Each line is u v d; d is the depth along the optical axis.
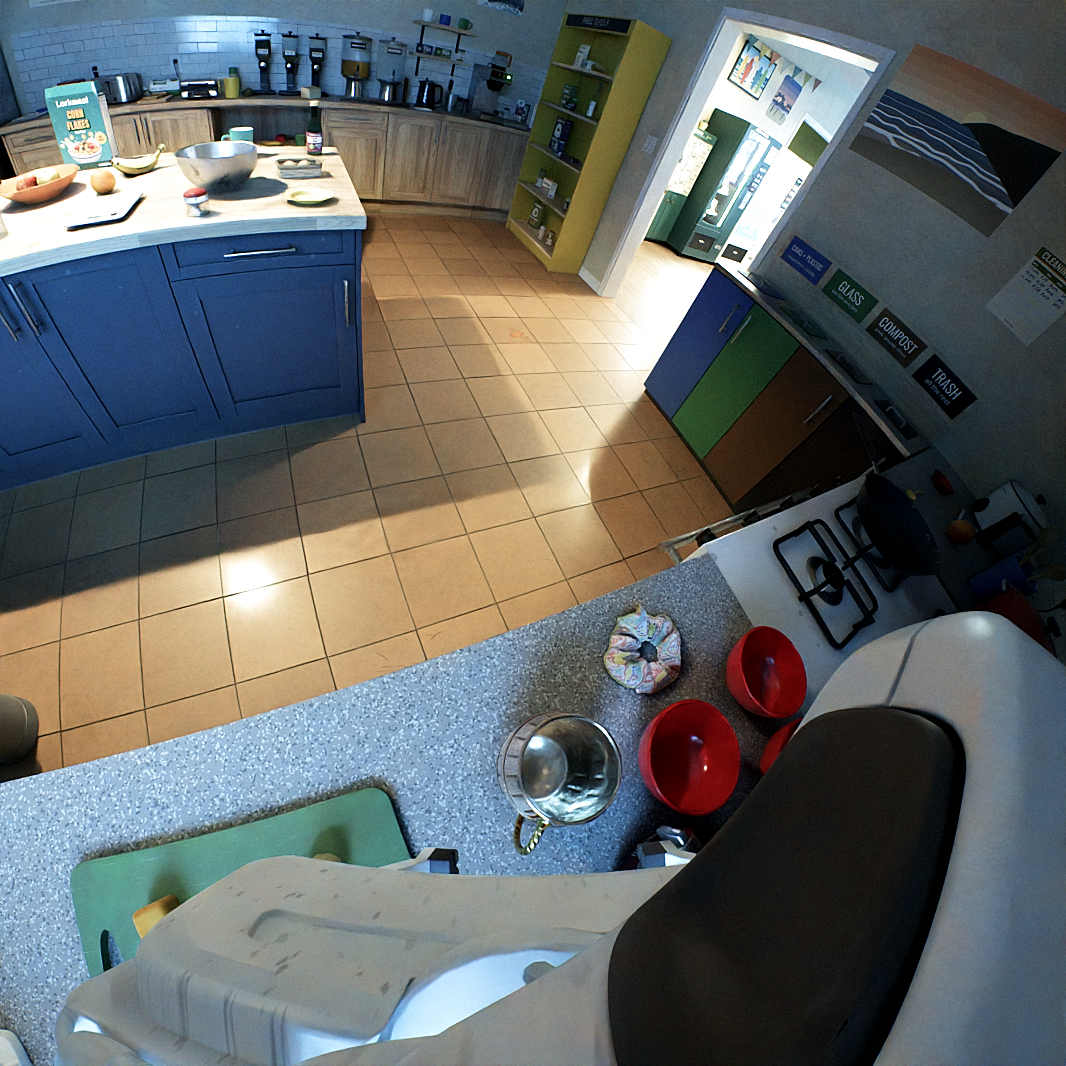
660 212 4.210
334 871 0.099
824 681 0.522
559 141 2.537
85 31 1.026
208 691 0.976
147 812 0.234
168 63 1.497
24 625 0.829
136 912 0.173
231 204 0.789
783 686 0.454
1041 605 0.784
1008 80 0.628
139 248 0.712
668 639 0.457
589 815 0.280
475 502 1.616
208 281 0.888
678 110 1.873
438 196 2.994
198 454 1.349
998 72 0.640
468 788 0.333
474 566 1.465
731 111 3.449
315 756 0.309
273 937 0.064
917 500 0.975
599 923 0.076
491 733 0.366
